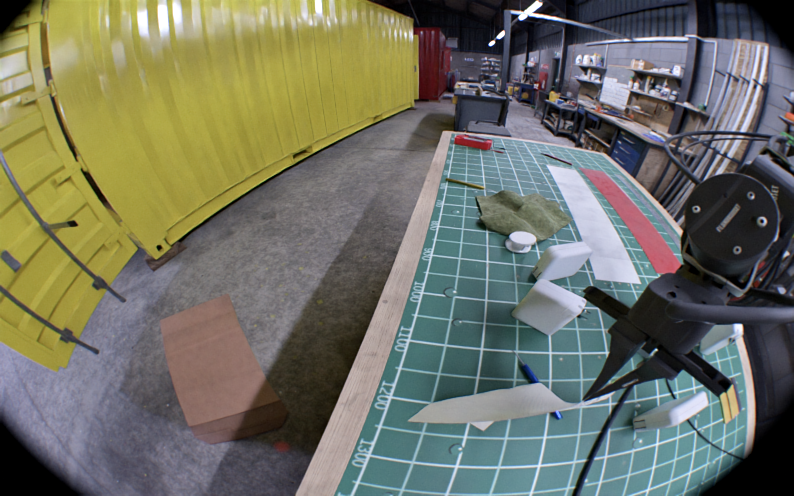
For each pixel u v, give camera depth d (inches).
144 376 33.40
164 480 13.17
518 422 8.67
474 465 6.90
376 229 74.85
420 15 389.88
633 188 28.19
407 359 12.42
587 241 19.55
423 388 10.93
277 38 68.93
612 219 22.19
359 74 128.18
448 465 7.07
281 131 96.32
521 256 18.58
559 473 5.43
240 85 67.50
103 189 40.87
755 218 2.02
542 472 5.76
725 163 38.55
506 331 13.47
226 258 65.53
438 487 5.96
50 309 23.66
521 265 17.81
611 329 5.70
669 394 7.22
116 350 36.82
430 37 205.99
